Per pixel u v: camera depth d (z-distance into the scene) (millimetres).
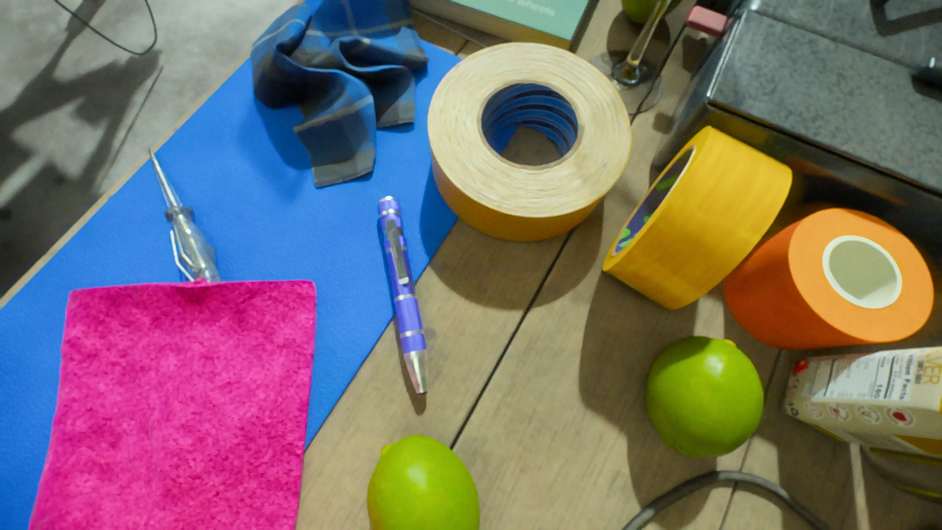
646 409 250
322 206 291
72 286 271
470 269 279
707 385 198
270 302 259
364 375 255
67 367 240
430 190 295
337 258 278
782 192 182
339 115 285
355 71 284
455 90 264
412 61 315
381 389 253
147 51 1342
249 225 286
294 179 298
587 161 251
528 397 252
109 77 1395
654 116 320
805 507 234
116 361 247
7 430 242
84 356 243
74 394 236
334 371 254
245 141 308
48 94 1370
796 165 238
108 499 214
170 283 251
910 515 233
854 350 263
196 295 249
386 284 272
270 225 286
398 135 311
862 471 240
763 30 245
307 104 314
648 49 343
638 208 274
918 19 255
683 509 232
